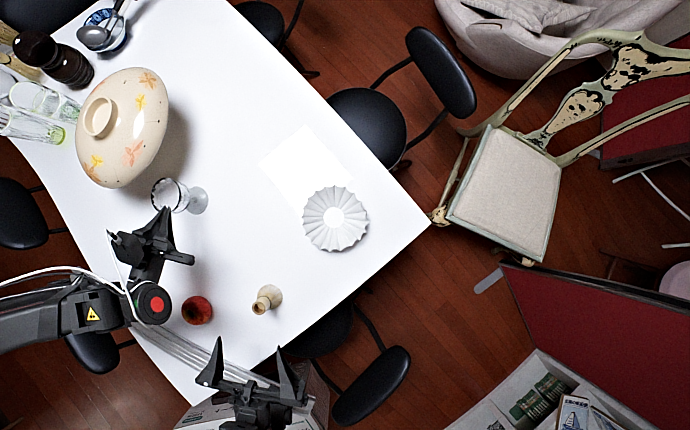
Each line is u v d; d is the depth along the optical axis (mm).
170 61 745
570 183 1427
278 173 722
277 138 728
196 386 682
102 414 1328
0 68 748
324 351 944
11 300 452
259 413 382
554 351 1116
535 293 1109
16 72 747
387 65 1466
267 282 705
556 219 1413
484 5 971
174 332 688
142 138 519
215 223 714
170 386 1345
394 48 1474
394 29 1482
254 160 725
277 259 709
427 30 771
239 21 753
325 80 1460
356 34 1479
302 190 720
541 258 977
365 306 1386
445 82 800
